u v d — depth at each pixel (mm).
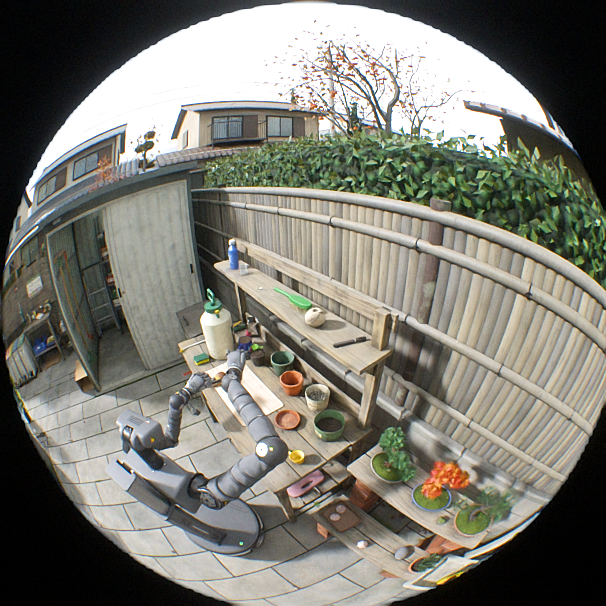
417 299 968
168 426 1067
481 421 834
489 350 757
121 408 2030
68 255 2120
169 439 1080
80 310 2418
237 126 9649
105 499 982
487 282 705
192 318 2009
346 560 959
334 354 873
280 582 756
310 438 1079
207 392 1310
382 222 988
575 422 372
